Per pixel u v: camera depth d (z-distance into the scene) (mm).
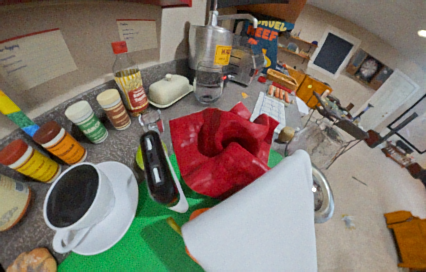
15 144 68
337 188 1144
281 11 406
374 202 983
